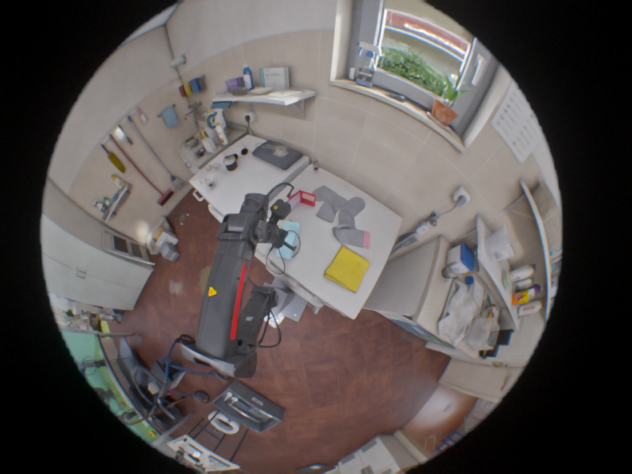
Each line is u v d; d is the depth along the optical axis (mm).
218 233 229
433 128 291
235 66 454
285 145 902
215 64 450
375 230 631
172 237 1378
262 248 597
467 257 407
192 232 1545
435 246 605
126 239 1006
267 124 814
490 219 289
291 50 305
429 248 658
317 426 627
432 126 288
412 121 342
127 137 554
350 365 998
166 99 690
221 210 678
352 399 802
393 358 980
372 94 343
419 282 588
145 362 704
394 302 701
